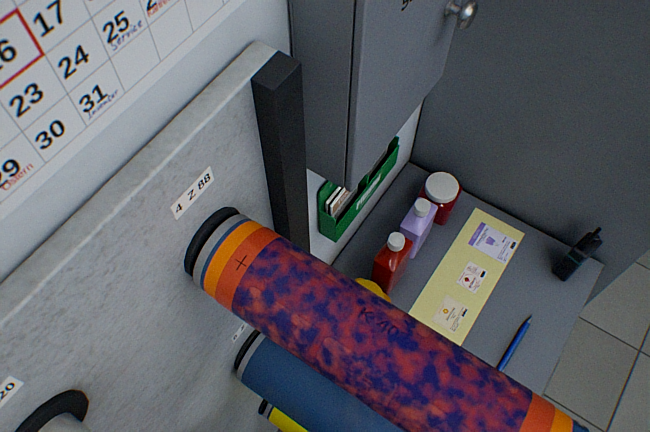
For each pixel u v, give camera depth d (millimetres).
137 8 363
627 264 1138
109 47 359
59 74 337
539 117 987
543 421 446
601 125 925
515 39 898
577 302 1122
